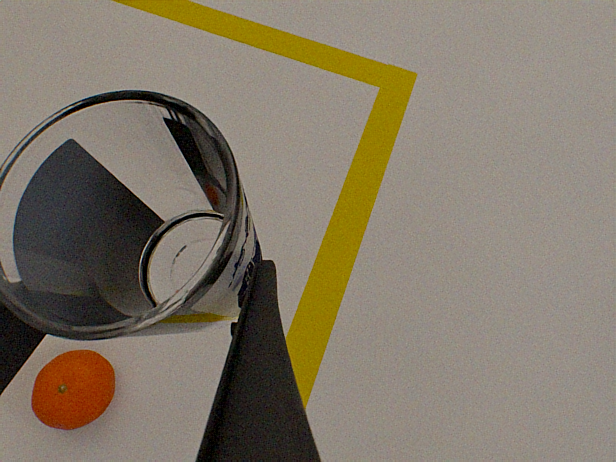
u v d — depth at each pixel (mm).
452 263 387
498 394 347
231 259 81
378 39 481
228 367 63
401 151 427
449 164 426
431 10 503
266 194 399
